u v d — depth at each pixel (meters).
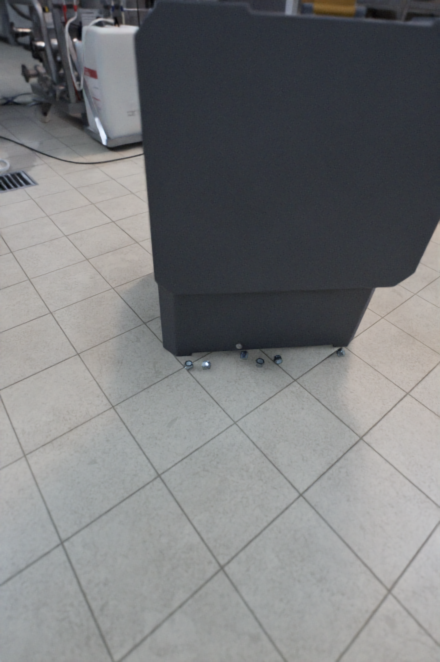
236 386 0.775
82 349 0.835
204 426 0.702
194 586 0.511
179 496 0.603
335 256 0.611
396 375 0.814
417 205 0.562
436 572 0.532
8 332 0.866
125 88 1.671
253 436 0.690
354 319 0.807
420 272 1.127
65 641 0.460
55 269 1.062
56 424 0.692
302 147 0.484
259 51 0.407
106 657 0.451
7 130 2.040
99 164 1.692
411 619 0.489
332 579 0.522
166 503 0.593
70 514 0.575
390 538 0.565
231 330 0.788
